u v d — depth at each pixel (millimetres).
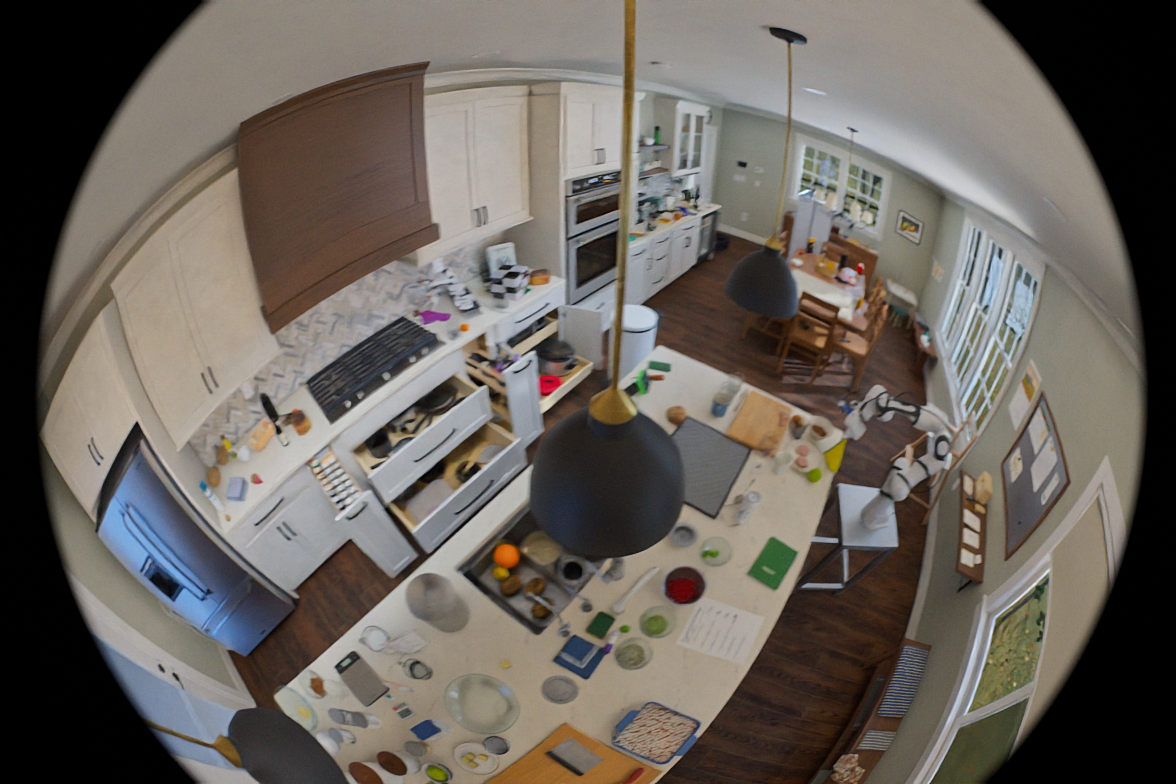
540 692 981
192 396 1067
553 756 751
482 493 2327
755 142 5284
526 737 832
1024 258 942
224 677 715
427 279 2435
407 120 1386
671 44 1148
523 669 1046
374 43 578
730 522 1494
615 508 545
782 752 1120
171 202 540
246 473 1502
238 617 1128
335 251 1474
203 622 784
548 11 682
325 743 538
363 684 853
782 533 1435
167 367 840
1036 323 879
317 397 1984
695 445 1795
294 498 1681
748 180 5871
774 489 1604
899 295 4476
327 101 924
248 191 857
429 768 613
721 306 4585
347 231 1484
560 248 2850
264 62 222
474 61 1493
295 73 458
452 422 2282
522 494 1598
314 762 156
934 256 3981
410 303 2627
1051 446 570
